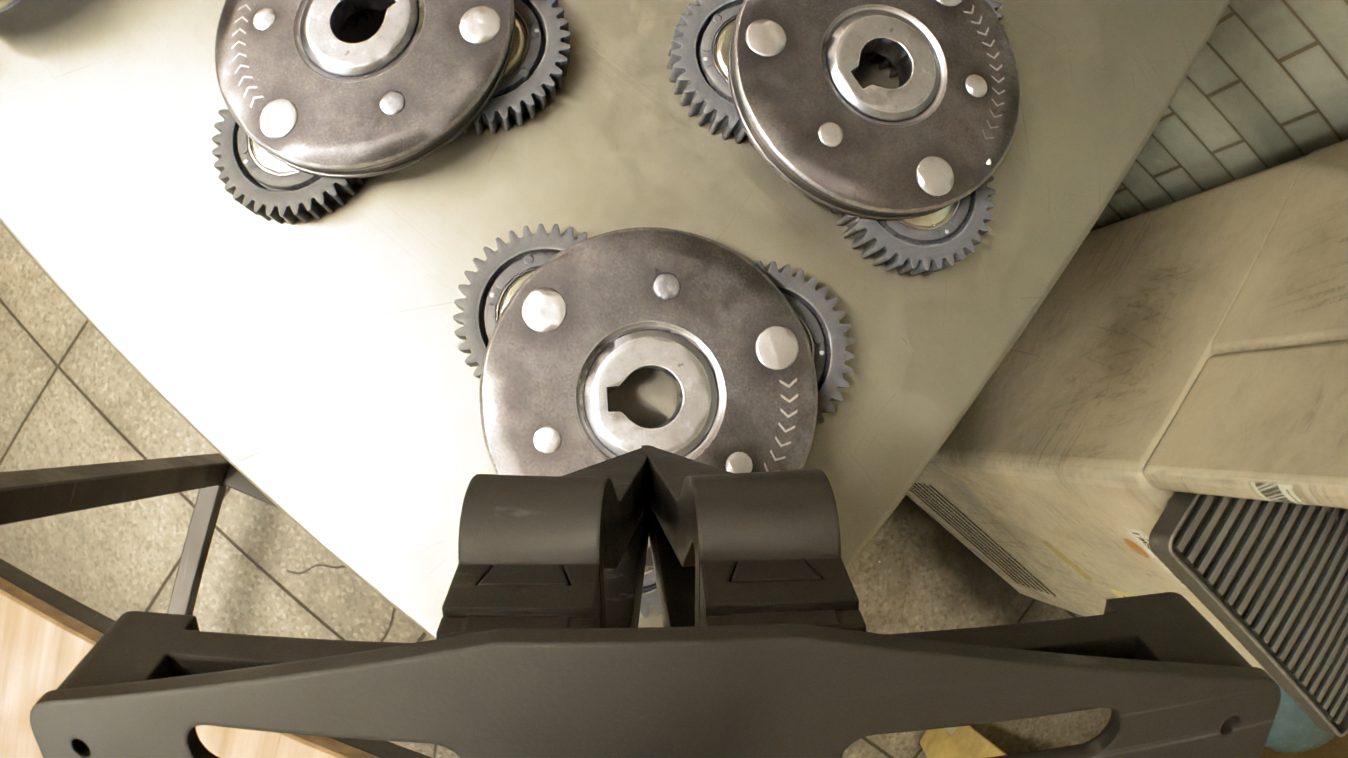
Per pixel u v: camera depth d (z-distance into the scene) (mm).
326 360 245
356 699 83
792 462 238
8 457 989
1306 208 529
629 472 168
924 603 1151
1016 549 941
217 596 1029
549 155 255
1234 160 682
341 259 246
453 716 84
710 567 122
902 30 245
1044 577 957
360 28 248
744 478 129
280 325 243
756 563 123
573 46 257
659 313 234
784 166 242
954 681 86
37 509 519
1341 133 554
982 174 248
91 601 1002
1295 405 425
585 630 85
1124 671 87
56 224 233
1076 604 955
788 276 251
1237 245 594
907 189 244
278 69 222
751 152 263
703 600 117
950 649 86
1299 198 546
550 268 231
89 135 235
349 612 1053
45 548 994
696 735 86
